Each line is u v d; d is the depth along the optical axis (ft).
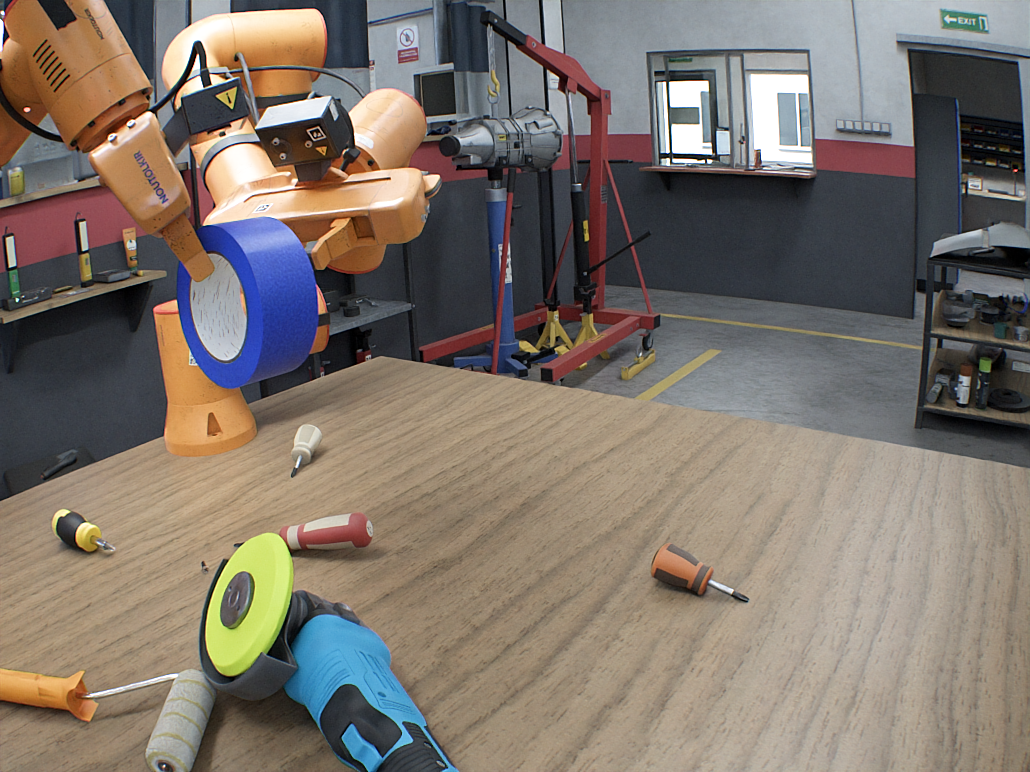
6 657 1.958
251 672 1.653
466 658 2.081
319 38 3.271
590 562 2.542
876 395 12.362
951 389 11.210
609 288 21.785
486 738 1.761
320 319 3.840
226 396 3.637
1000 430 10.445
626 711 1.824
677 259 20.784
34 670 1.918
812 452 3.250
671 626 2.160
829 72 16.718
